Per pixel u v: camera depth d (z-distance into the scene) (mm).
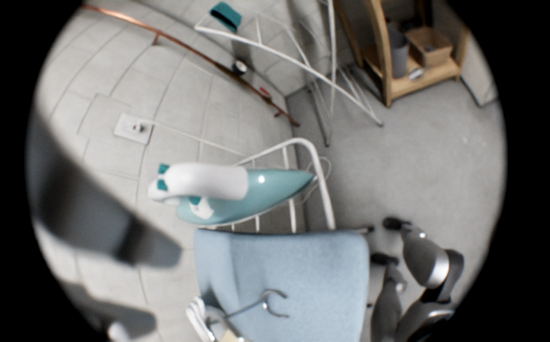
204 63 671
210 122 612
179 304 251
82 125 184
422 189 521
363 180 809
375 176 760
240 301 166
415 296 277
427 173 513
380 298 229
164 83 458
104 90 247
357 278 90
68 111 131
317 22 681
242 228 576
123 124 307
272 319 123
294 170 169
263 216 692
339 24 665
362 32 679
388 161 717
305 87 1297
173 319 202
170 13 482
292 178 151
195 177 120
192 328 220
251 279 167
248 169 175
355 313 72
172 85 489
